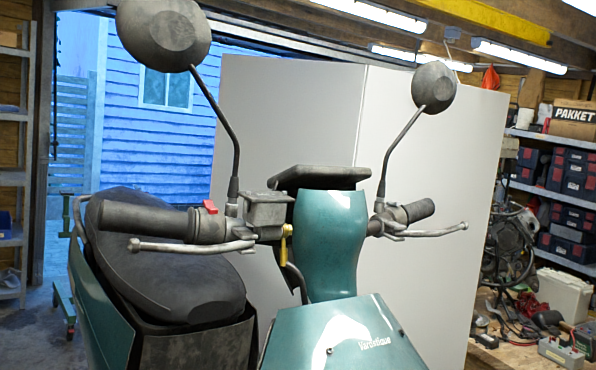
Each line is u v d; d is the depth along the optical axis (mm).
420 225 1462
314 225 721
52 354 3264
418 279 1500
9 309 3718
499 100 1561
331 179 779
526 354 2187
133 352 1209
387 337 712
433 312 1568
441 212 1504
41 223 4087
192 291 1103
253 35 3050
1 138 3855
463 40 4262
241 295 1177
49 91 3950
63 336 3484
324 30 4846
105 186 6011
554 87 4769
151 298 1095
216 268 1224
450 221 1536
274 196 696
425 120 1393
